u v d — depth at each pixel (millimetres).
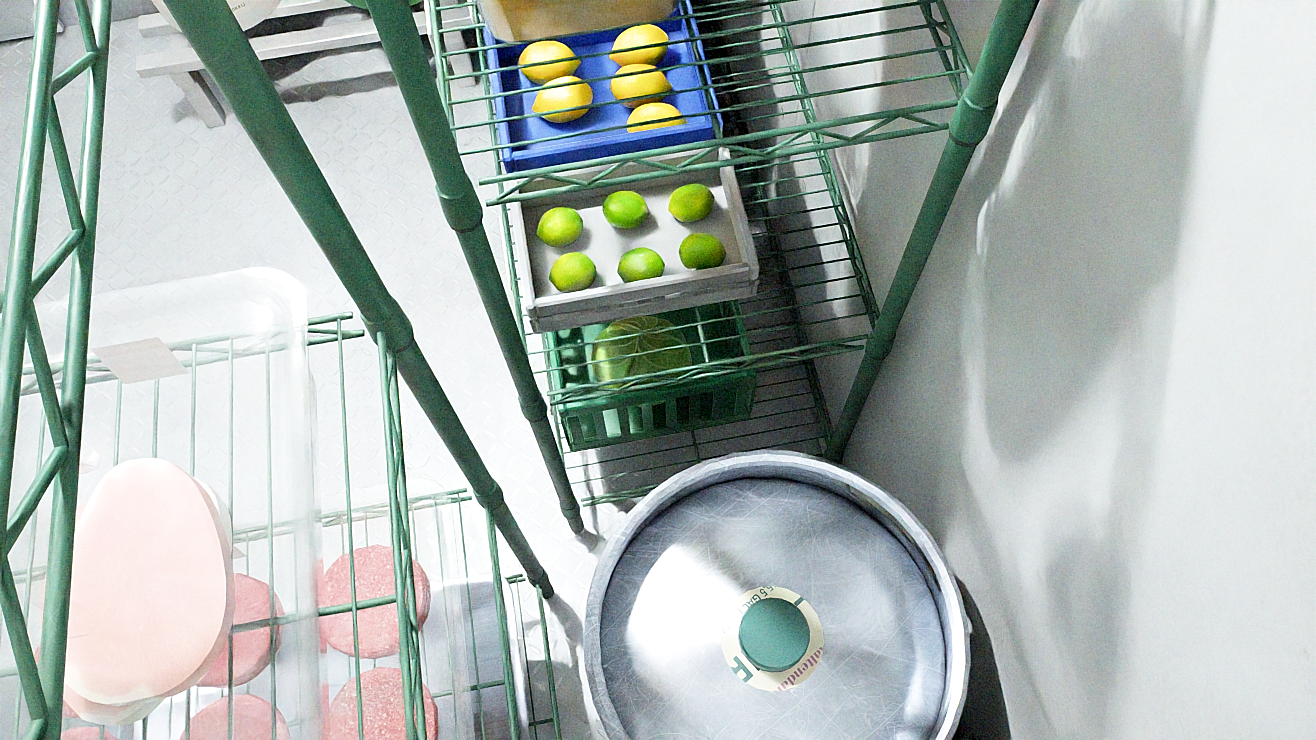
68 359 289
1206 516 630
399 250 1921
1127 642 765
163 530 589
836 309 1485
